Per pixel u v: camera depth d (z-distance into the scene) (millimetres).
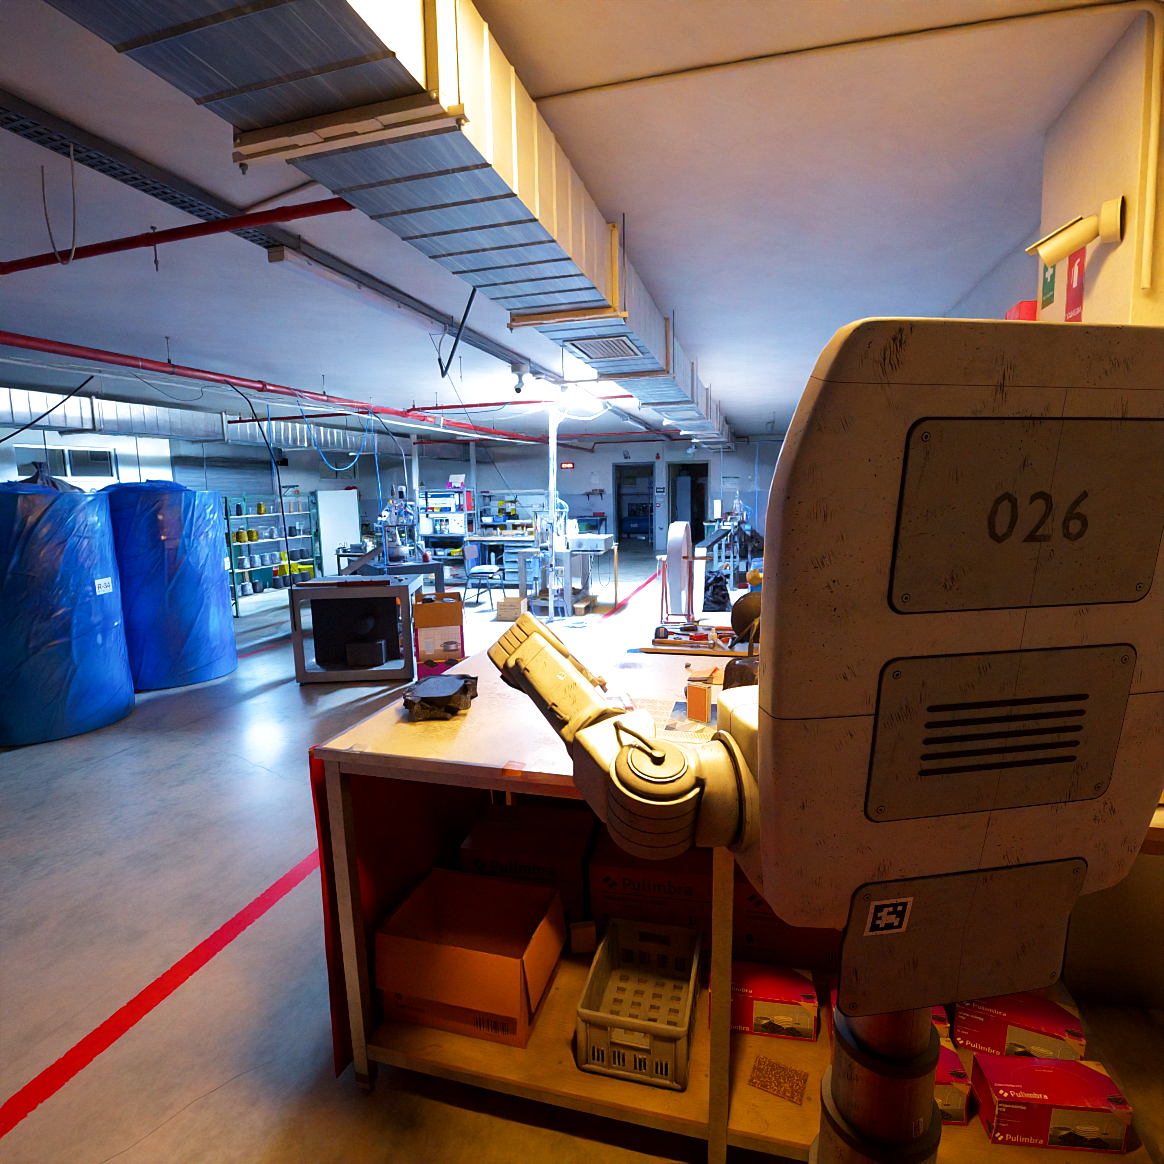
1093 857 639
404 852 1953
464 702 1667
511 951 1902
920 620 546
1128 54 1576
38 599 4005
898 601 536
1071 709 585
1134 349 506
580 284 2424
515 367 5614
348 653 5389
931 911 628
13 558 3905
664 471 15707
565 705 824
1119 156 1633
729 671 1439
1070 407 513
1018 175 2392
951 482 515
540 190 1846
